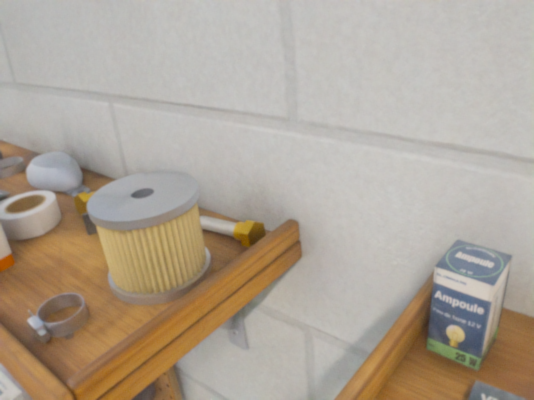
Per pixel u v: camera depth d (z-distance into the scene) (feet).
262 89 1.211
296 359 1.605
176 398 2.361
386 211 1.123
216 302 1.111
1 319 1.141
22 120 2.272
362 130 1.073
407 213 1.087
